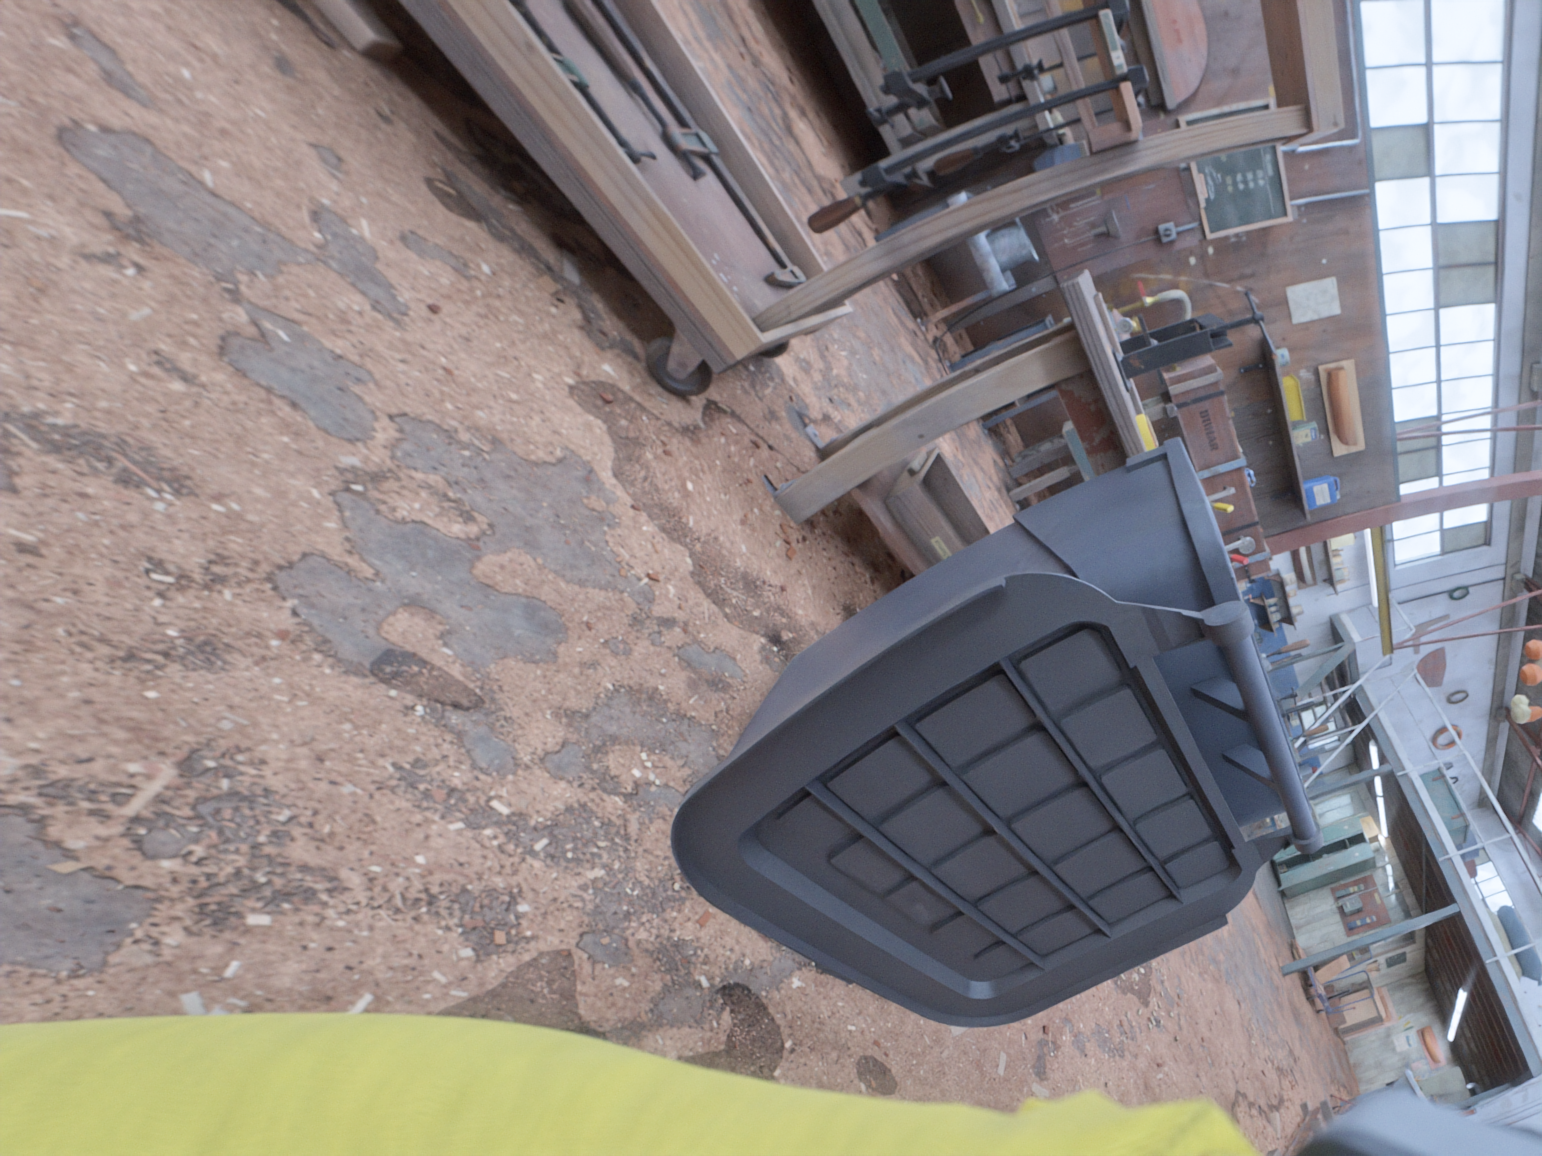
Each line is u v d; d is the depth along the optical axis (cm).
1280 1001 551.7
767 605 67.9
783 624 71.7
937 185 114.0
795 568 74.0
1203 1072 248.7
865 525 97.7
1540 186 302.3
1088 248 146.7
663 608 47.5
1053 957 85.7
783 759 39.9
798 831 47.6
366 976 16.7
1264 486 312.9
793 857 50.2
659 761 46.5
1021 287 145.4
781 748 39.0
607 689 39.6
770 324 49.5
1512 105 243.7
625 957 38.6
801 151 68.8
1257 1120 301.1
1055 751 57.6
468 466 23.1
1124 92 38.7
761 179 42.3
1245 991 407.1
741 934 55.8
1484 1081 931.1
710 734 55.1
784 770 40.7
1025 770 57.6
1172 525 51.5
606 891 37.7
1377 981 1158.1
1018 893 71.7
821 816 48.0
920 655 40.5
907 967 70.0
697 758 52.5
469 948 23.8
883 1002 81.6
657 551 46.0
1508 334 440.8
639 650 43.9
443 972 21.6
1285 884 947.4
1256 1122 298.2
